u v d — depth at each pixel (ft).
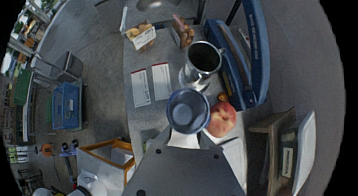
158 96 0.986
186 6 1.267
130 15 1.246
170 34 1.135
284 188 0.373
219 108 0.740
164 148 0.316
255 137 0.895
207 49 0.723
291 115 0.559
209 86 1.006
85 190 0.807
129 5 1.319
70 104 2.647
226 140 0.904
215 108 0.783
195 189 0.164
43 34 6.569
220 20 0.921
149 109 0.969
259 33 0.419
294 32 0.443
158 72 1.032
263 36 0.416
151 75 1.032
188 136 0.920
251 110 0.954
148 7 1.638
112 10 3.005
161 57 1.071
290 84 0.760
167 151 0.301
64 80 3.245
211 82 1.014
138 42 0.874
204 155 0.287
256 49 0.496
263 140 0.882
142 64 1.058
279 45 0.781
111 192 1.154
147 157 0.260
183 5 1.273
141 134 0.926
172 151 0.303
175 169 0.225
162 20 1.193
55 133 3.197
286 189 0.342
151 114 0.960
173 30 1.001
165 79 1.017
